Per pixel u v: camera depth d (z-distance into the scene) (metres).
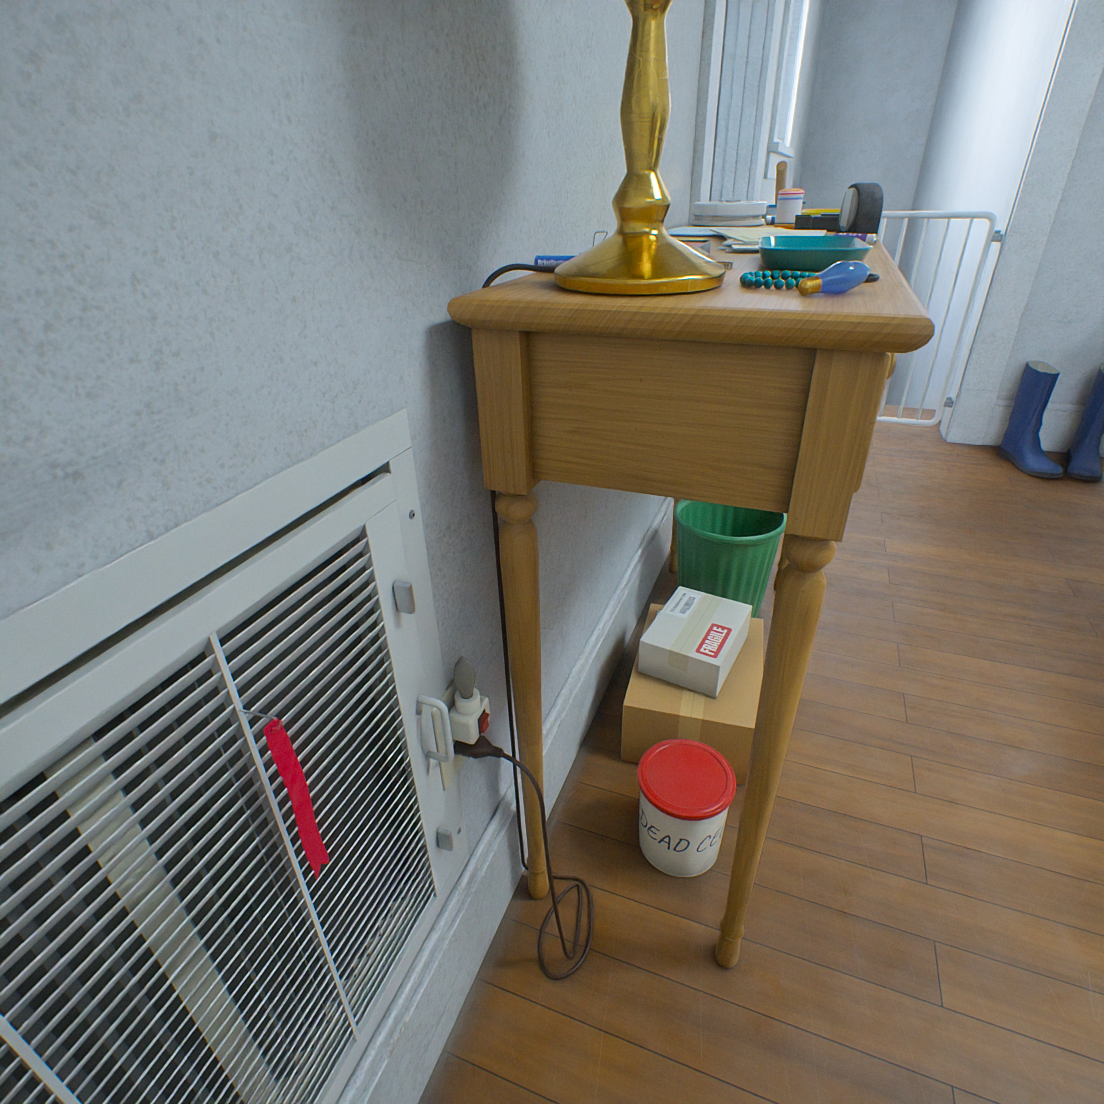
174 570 0.323
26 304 0.246
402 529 0.513
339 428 0.427
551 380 0.526
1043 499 1.970
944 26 4.359
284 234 0.358
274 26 0.330
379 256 0.437
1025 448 2.160
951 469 2.184
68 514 0.273
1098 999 0.776
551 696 0.983
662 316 0.435
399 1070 0.639
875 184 0.846
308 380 0.393
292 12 0.339
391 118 0.425
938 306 3.108
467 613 0.657
